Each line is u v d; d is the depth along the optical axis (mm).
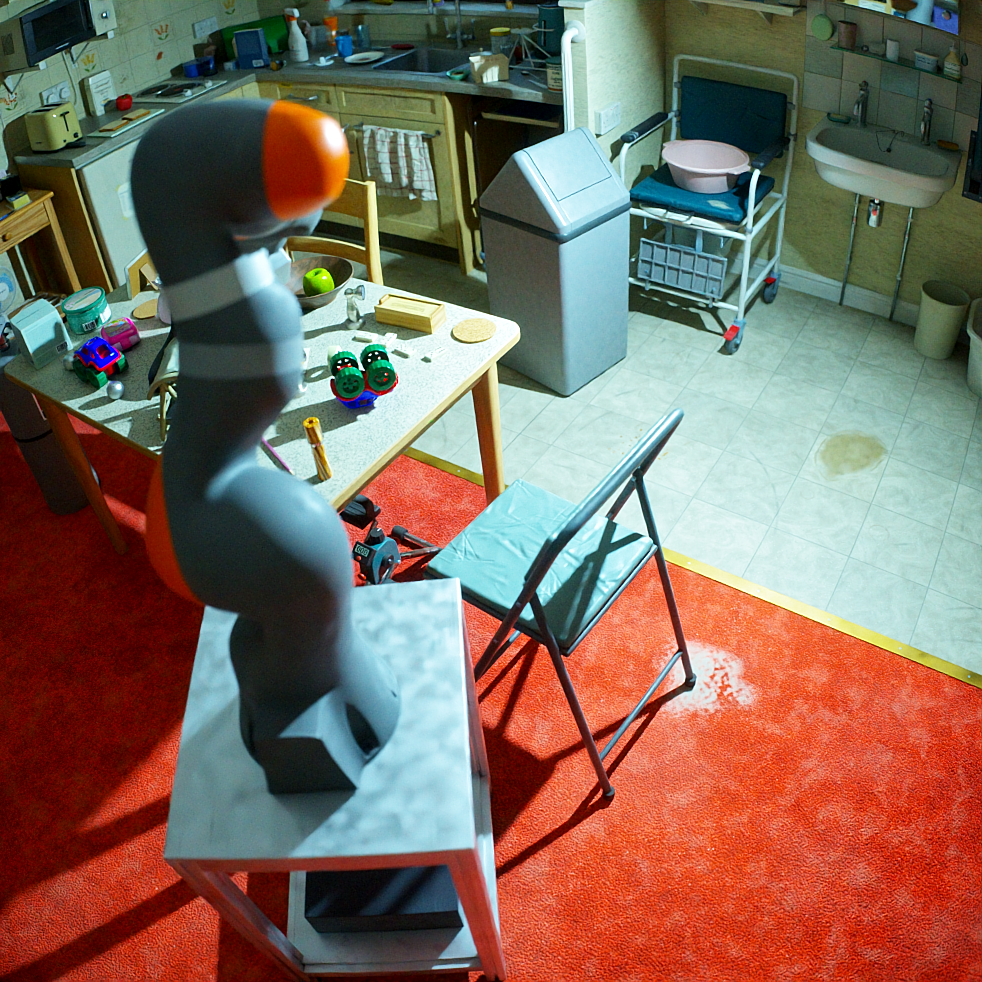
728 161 2900
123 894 1701
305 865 1050
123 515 2651
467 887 1141
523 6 3297
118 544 2480
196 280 776
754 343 3066
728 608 2188
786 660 2048
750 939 1543
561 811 1814
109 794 1901
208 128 730
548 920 1628
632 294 3378
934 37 2301
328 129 779
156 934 1629
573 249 2527
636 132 2812
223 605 902
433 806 1071
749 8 2503
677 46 2949
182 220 758
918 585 2171
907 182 2370
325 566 900
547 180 2442
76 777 1937
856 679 1981
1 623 2336
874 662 2010
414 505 2573
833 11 2480
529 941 1597
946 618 2077
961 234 2745
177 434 853
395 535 2454
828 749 1850
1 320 2267
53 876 1727
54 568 2495
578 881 1687
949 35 2253
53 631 2302
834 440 2634
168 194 745
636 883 1670
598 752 1916
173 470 866
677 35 2916
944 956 1417
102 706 2099
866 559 2260
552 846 1753
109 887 1713
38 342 1947
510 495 1890
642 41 2809
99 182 3025
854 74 2602
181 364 829
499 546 1780
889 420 2690
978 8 2090
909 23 2326
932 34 2298
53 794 1899
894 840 1653
